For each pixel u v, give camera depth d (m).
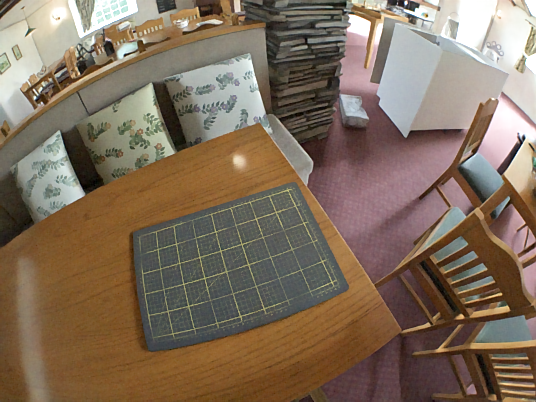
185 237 0.501
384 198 1.432
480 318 0.455
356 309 0.404
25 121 0.576
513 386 0.235
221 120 0.968
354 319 0.393
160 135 0.904
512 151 1.281
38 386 0.205
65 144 0.792
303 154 1.065
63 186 0.767
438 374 0.754
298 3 0.866
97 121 0.767
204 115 0.932
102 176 0.856
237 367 0.344
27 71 2.195
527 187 0.567
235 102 0.964
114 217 0.533
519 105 2.672
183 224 0.521
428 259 0.669
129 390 0.288
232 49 0.929
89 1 2.527
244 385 0.323
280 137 1.131
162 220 0.529
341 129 1.835
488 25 2.367
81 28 2.942
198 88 0.887
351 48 3.085
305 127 1.596
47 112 0.642
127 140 0.835
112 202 0.562
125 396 0.277
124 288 0.425
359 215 1.364
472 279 0.480
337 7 0.917
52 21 2.228
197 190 0.580
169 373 0.326
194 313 0.403
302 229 0.510
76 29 2.806
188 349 0.360
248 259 0.472
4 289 0.346
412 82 1.496
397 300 1.047
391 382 0.786
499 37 2.341
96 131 0.773
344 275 0.448
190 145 0.985
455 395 0.539
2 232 0.743
